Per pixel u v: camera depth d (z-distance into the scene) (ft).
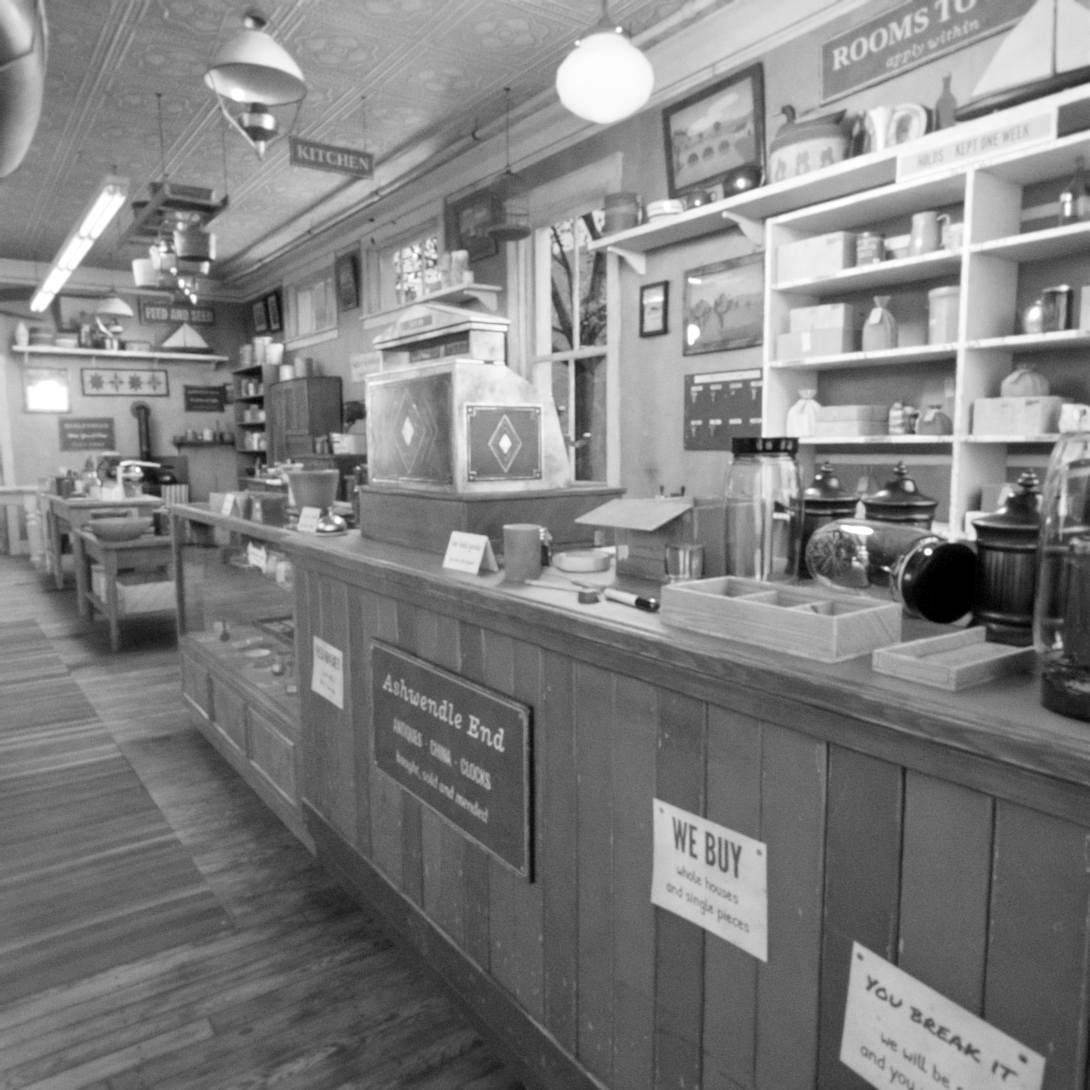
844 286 11.121
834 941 2.974
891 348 10.312
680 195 13.937
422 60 14.161
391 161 19.199
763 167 11.839
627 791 3.845
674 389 14.526
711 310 13.655
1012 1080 2.482
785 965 3.161
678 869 3.596
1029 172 9.157
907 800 2.702
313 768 7.353
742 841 3.286
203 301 33.023
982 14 9.827
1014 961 2.453
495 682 4.737
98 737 11.072
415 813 5.726
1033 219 9.591
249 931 6.648
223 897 7.152
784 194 11.462
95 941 6.504
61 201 22.116
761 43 12.403
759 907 3.238
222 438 33.921
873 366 11.417
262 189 21.219
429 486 6.115
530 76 14.811
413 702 5.518
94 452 31.333
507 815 4.653
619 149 15.189
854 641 3.010
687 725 3.496
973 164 9.026
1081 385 9.363
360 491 6.990
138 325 31.781
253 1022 5.599
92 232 18.100
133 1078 5.111
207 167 19.511
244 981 6.028
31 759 10.310
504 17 12.754
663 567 4.743
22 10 8.928
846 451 11.860
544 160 17.020
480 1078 5.089
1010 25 9.597
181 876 7.476
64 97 15.543
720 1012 3.473
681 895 3.585
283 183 20.747
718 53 13.088
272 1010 5.716
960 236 9.471
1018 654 2.801
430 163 18.185
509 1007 4.813
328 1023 5.583
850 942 2.919
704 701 3.409
